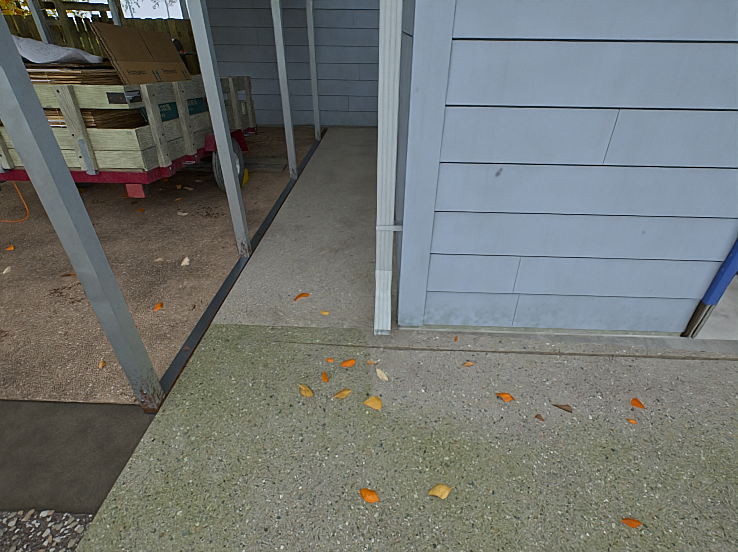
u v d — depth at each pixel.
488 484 1.301
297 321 2.005
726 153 1.436
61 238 1.123
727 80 1.310
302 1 4.939
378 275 1.839
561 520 1.208
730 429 1.488
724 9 1.205
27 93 0.945
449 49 1.285
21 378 1.668
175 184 3.689
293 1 4.942
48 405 1.589
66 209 1.071
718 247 1.649
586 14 1.225
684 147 1.431
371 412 1.539
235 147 3.424
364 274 2.388
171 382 1.644
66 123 2.254
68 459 1.394
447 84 1.348
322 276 2.365
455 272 1.767
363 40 5.147
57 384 1.642
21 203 3.271
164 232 2.842
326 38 5.151
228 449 1.400
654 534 1.177
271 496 1.262
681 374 1.722
